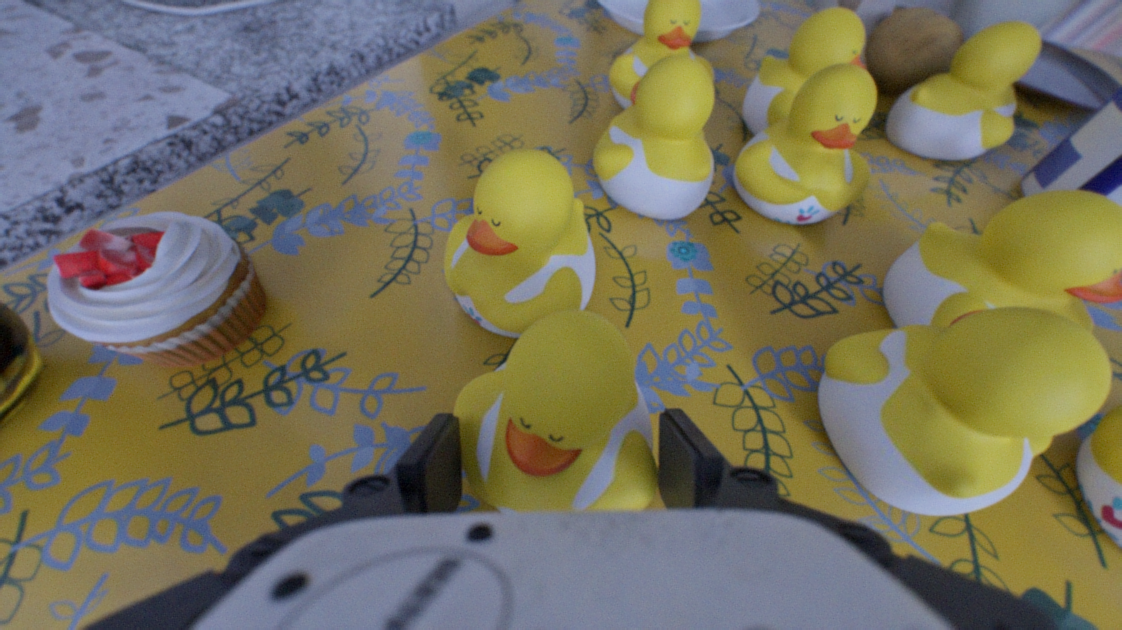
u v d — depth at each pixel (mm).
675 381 196
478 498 163
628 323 214
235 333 190
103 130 349
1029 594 152
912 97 297
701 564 59
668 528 69
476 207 164
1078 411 118
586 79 360
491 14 721
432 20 521
